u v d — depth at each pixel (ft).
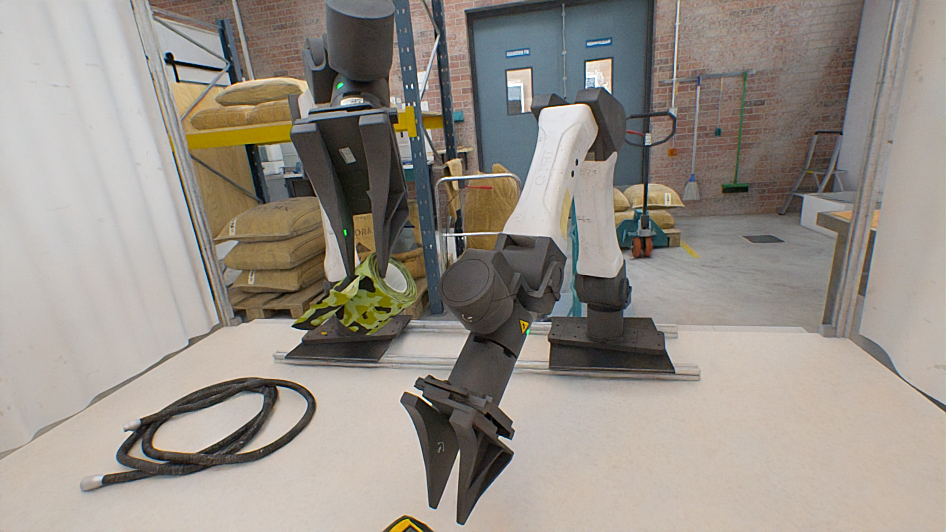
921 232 2.070
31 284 2.244
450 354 2.704
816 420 1.865
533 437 1.917
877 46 13.312
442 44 11.025
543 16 16.154
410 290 1.219
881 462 1.622
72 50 2.494
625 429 1.915
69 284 2.461
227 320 3.442
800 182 15.365
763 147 15.605
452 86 16.899
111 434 2.212
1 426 2.128
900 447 1.683
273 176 17.341
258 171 13.080
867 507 1.450
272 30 17.491
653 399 2.100
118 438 2.174
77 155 2.498
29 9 2.286
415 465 1.817
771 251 12.020
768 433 1.816
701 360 2.391
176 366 2.872
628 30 15.797
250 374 2.682
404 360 2.567
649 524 1.460
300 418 2.202
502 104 17.387
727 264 11.328
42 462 2.047
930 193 2.019
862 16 13.909
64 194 2.436
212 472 1.883
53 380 2.337
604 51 16.148
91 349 2.571
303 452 1.955
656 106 15.821
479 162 18.114
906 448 1.675
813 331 7.657
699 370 2.193
